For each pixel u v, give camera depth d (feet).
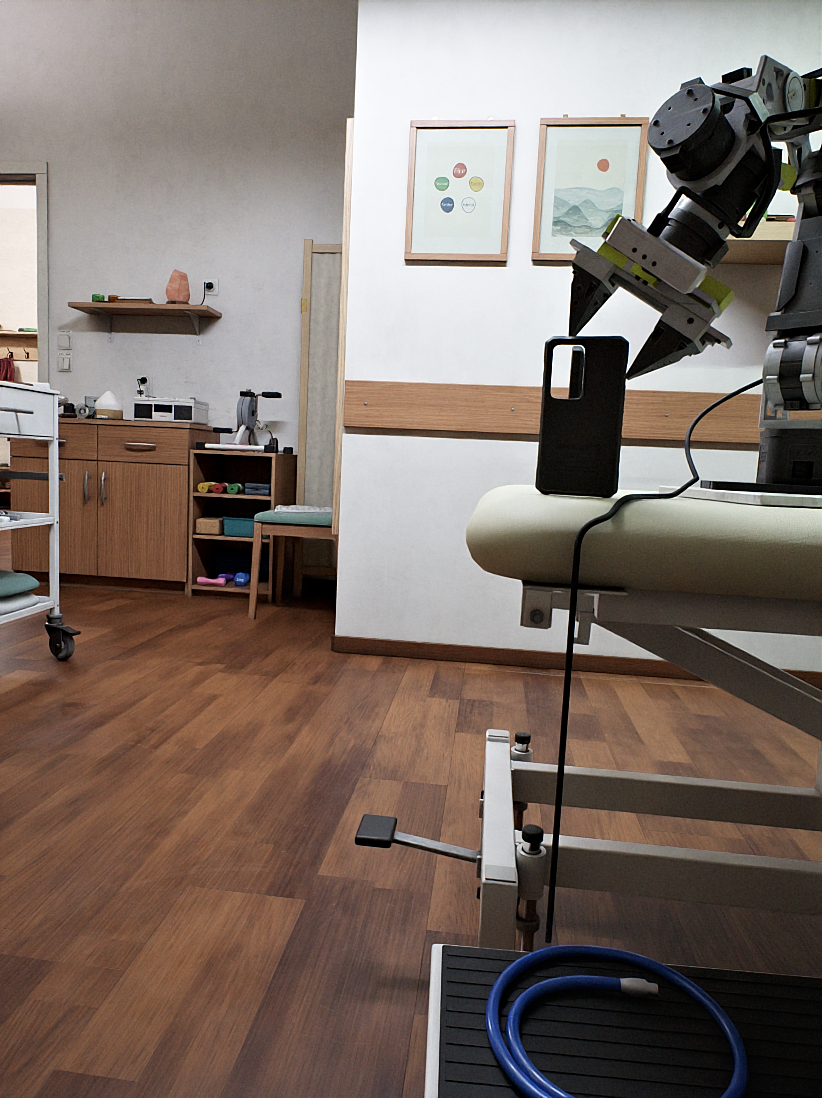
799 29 7.488
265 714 6.530
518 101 7.883
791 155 2.859
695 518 2.318
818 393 2.785
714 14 7.567
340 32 11.773
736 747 6.269
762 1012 2.123
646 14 7.643
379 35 7.981
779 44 7.524
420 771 5.479
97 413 12.132
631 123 7.716
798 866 2.951
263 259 12.304
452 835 4.557
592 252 2.513
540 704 7.165
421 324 8.254
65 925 3.528
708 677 2.983
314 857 4.232
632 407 8.019
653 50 7.671
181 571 11.617
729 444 7.995
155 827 4.485
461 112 7.964
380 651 8.666
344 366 8.440
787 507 2.556
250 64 11.994
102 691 6.940
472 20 7.852
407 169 8.094
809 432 2.824
